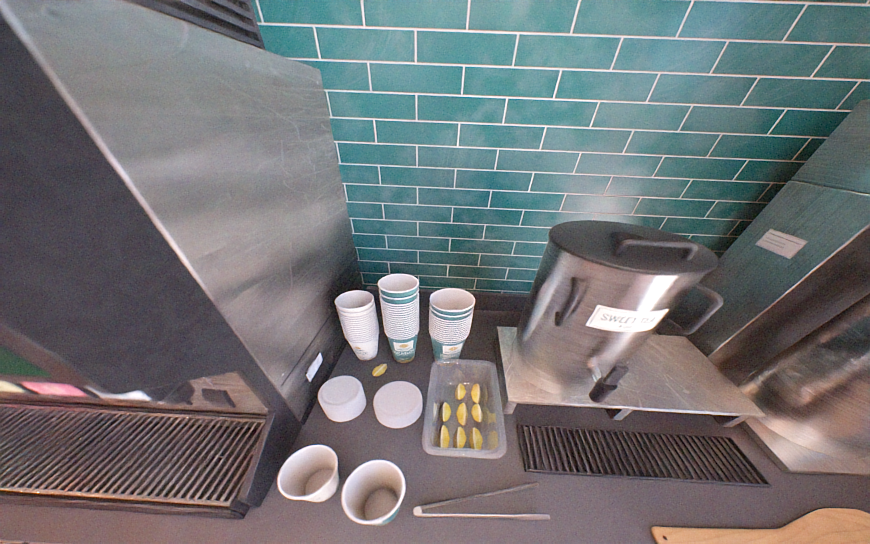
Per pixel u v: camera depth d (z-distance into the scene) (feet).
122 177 0.860
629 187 2.507
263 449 1.688
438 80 2.050
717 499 1.831
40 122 0.683
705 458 2.047
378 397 2.218
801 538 1.653
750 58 1.887
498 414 2.308
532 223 2.794
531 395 2.124
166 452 1.805
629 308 1.457
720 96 2.033
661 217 2.685
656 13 1.765
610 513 1.744
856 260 1.854
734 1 1.714
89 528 1.594
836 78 1.935
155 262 0.977
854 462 2.012
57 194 0.723
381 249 3.098
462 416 2.222
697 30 1.808
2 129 0.627
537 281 1.842
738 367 2.723
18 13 0.635
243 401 1.917
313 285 2.126
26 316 0.688
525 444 2.089
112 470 1.693
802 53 1.857
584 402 2.087
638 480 1.913
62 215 0.735
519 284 3.346
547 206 2.666
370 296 2.408
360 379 2.566
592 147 2.302
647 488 1.873
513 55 1.935
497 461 1.988
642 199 2.575
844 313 1.904
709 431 2.244
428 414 2.285
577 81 2.015
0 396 2.061
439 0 1.772
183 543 1.553
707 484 1.907
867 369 1.714
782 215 2.135
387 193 2.655
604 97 2.071
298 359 2.003
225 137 1.219
